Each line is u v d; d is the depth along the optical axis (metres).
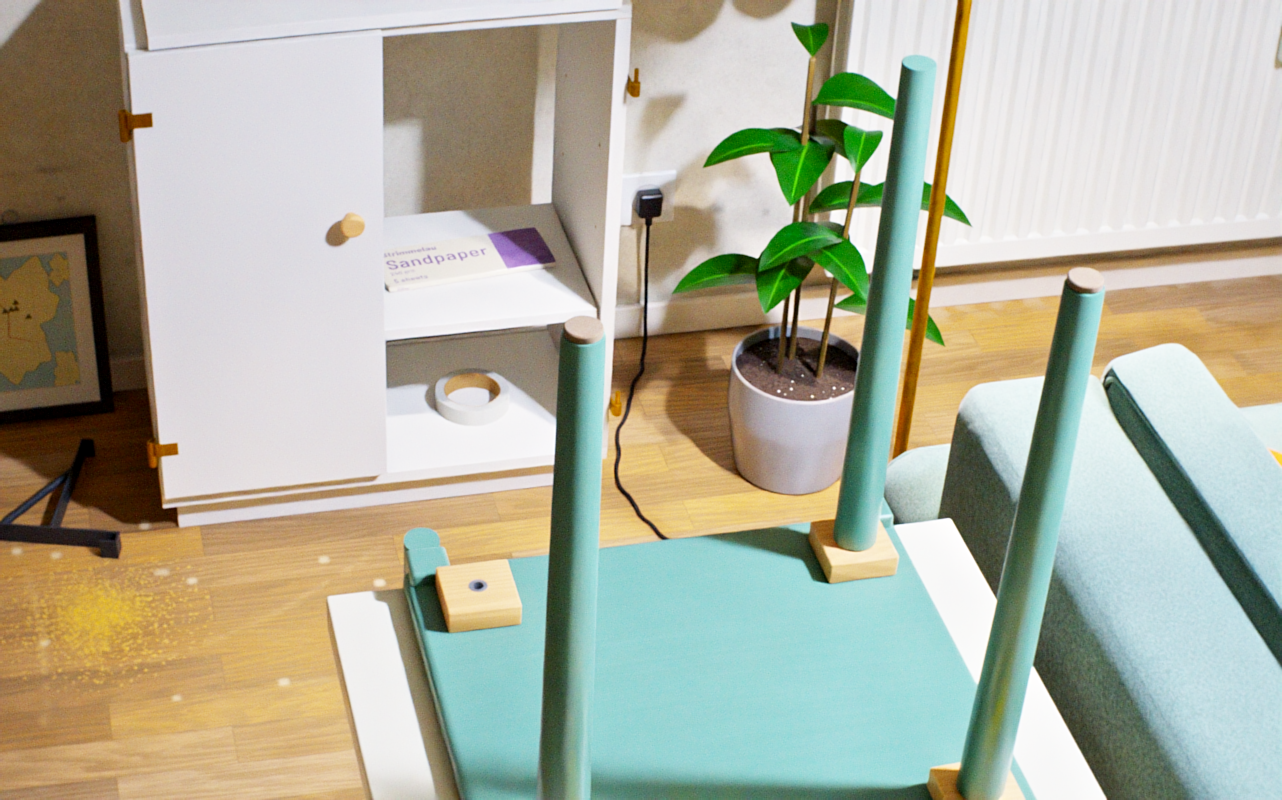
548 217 3.064
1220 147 3.310
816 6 3.119
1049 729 1.648
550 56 3.062
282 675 2.735
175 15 2.518
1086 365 1.310
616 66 2.670
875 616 1.710
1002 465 1.897
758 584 1.734
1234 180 3.355
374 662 1.671
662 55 3.106
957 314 3.469
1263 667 1.676
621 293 3.331
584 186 2.899
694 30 3.094
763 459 3.042
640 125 3.165
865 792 1.557
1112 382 1.961
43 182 2.973
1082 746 1.758
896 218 1.563
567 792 1.408
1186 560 1.778
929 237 2.363
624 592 1.718
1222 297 3.556
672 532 3.002
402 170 3.111
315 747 2.638
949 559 1.804
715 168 3.241
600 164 2.796
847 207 2.868
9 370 3.078
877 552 1.741
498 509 3.022
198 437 2.814
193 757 2.610
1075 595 1.768
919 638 1.692
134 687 2.700
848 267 2.847
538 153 3.151
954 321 3.452
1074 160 3.262
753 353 3.079
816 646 1.679
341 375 2.814
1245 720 1.627
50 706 2.662
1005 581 1.416
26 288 3.029
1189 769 1.602
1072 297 1.283
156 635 2.779
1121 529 1.806
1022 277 3.489
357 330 2.780
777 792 1.553
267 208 2.642
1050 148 3.241
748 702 1.626
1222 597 1.742
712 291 3.371
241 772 2.596
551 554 1.304
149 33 2.479
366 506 3.012
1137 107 3.226
